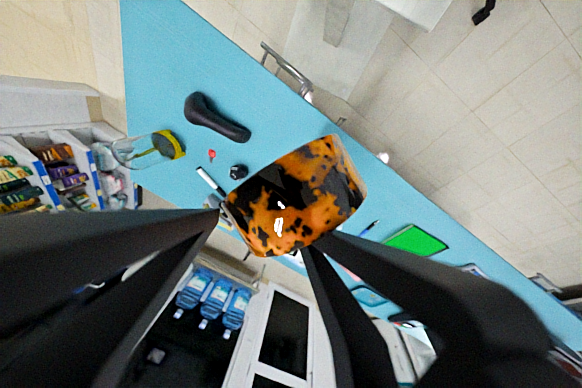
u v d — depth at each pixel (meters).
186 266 0.058
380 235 0.479
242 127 0.374
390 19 0.791
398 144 1.111
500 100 0.887
